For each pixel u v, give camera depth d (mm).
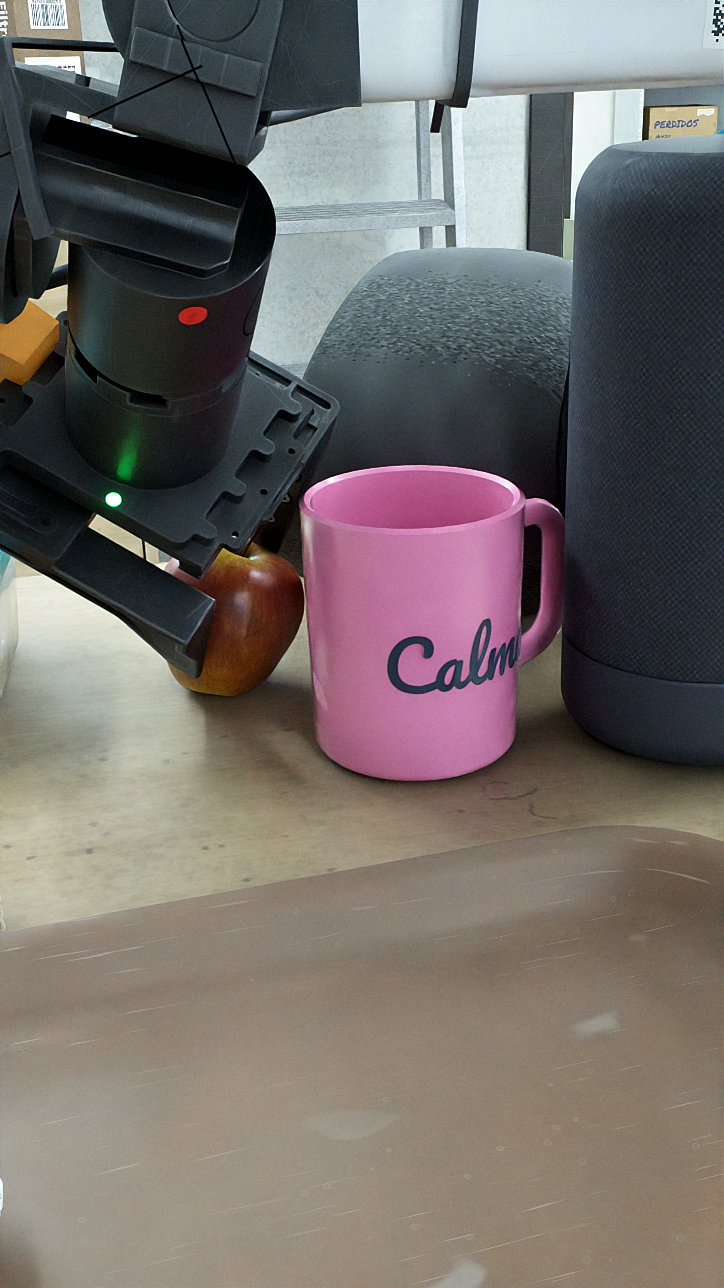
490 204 2427
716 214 410
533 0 349
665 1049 349
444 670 467
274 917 384
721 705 471
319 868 439
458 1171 313
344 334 560
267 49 339
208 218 372
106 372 405
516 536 468
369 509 518
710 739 476
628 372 441
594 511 469
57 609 656
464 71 348
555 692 554
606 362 447
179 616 468
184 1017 366
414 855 444
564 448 532
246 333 404
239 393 442
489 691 480
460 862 400
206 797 483
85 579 467
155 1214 304
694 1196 304
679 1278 284
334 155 2340
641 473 449
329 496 503
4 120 360
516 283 549
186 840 457
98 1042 358
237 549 464
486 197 2421
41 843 458
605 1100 332
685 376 430
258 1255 292
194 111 345
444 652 464
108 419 426
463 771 486
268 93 350
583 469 471
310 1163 316
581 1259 289
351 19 344
